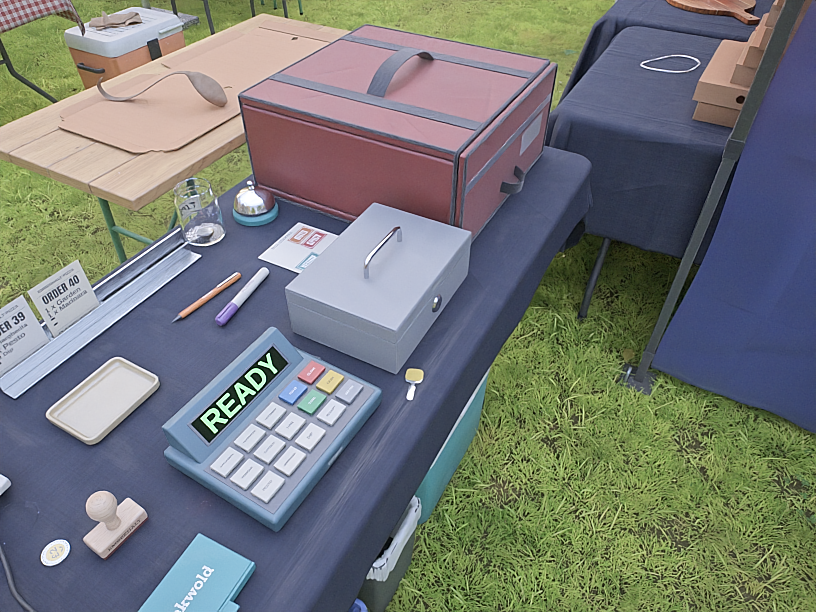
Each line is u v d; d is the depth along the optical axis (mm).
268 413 746
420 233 938
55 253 2214
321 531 671
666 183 1417
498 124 977
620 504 1499
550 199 1175
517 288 997
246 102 1055
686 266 1486
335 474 725
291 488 676
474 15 4237
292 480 683
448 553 1376
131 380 825
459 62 1163
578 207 1253
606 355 1851
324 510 690
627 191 1478
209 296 948
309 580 631
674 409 1691
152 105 1432
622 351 1884
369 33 1286
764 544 1425
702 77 1393
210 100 1385
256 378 771
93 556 649
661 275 2160
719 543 1413
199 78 1375
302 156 1067
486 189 1044
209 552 636
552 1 4557
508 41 3864
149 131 1334
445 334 900
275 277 996
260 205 1088
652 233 1494
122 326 909
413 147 935
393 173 987
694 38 1848
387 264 880
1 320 782
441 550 1404
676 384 1773
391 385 827
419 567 1365
